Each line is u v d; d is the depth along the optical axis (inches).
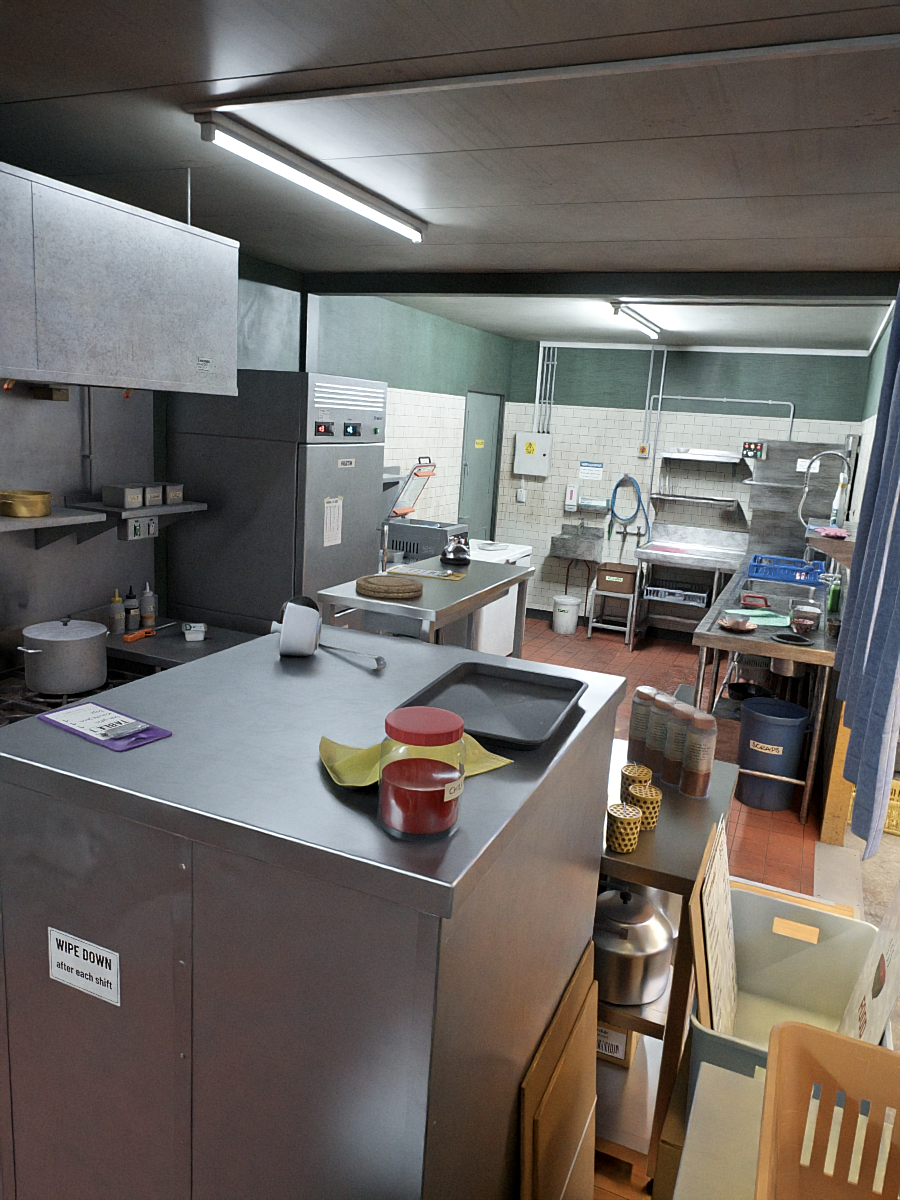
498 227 127.12
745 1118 26.12
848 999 55.80
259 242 151.31
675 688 245.28
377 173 102.51
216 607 153.48
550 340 296.40
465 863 34.97
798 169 90.49
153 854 39.84
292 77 74.28
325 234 140.56
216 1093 40.77
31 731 45.54
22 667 127.78
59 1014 44.47
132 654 132.68
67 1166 46.31
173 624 150.05
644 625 286.43
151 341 99.76
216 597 153.11
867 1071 21.92
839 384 267.00
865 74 66.11
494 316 237.69
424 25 62.70
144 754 43.56
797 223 113.19
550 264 154.09
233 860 37.92
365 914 35.50
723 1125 25.80
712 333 244.11
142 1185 44.06
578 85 71.92
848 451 242.85
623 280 157.11
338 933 36.23
